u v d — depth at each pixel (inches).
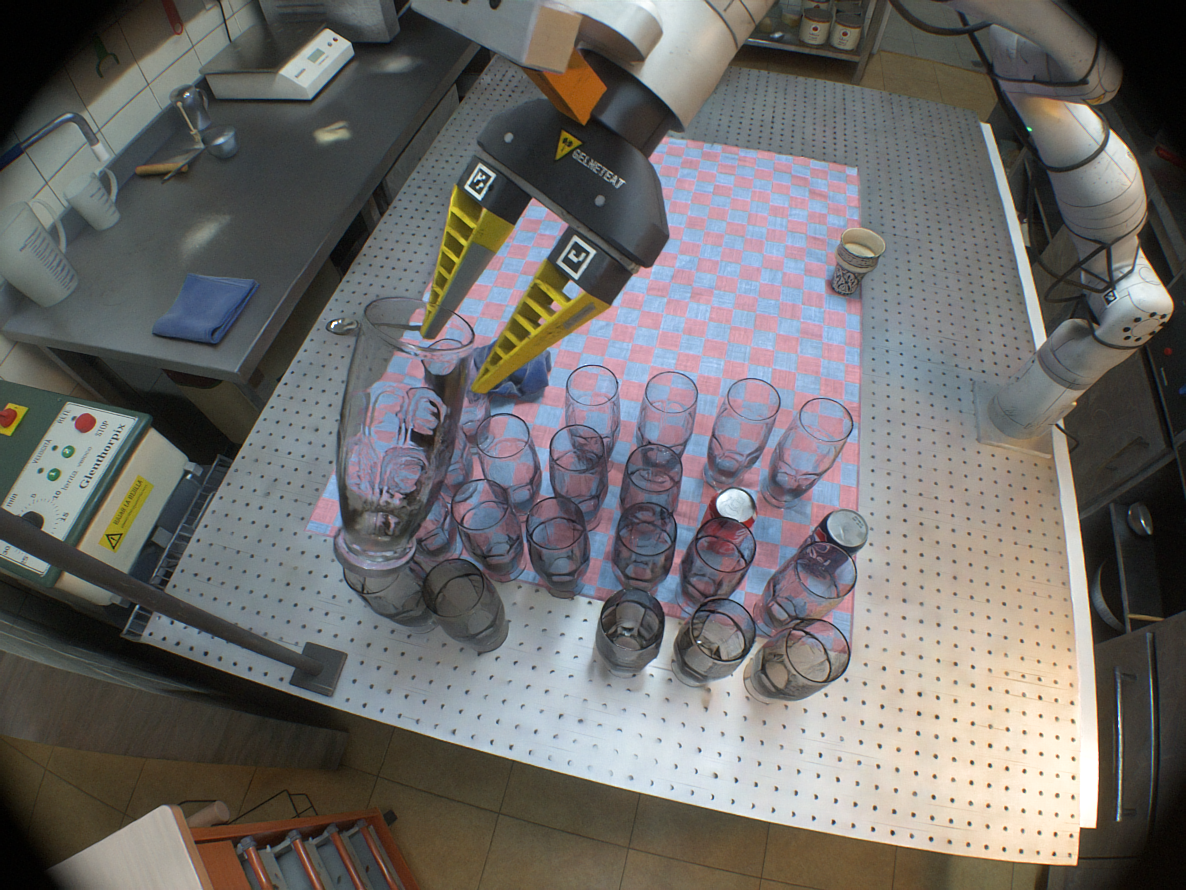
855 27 106.40
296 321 51.44
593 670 29.73
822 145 50.75
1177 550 51.25
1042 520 33.26
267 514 34.17
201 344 40.71
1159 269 56.46
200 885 25.13
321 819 42.00
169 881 25.09
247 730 41.92
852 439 35.92
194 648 30.37
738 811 26.50
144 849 25.75
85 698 26.96
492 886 53.20
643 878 53.40
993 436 35.41
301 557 32.86
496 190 13.54
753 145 50.65
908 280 42.49
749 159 49.55
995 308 41.20
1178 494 49.83
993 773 26.73
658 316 40.91
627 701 29.00
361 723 60.52
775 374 38.36
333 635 30.73
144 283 44.14
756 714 28.57
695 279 42.56
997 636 29.98
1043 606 30.65
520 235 45.12
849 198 47.02
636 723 28.50
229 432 64.19
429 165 49.92
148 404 62.36
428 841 55.12
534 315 13.83
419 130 55.73
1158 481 49.19
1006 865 52.14
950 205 46.86
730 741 28.00
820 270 42.91
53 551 13.68
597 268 12.13
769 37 113.98
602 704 28.95
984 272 43.00
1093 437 57.22
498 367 13.79
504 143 13.27
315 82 55.90
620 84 11.32
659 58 10.88
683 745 27.97
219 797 56.71
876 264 38.75
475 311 41.41
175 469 44.78
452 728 28.49
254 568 32.56
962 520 33.25
